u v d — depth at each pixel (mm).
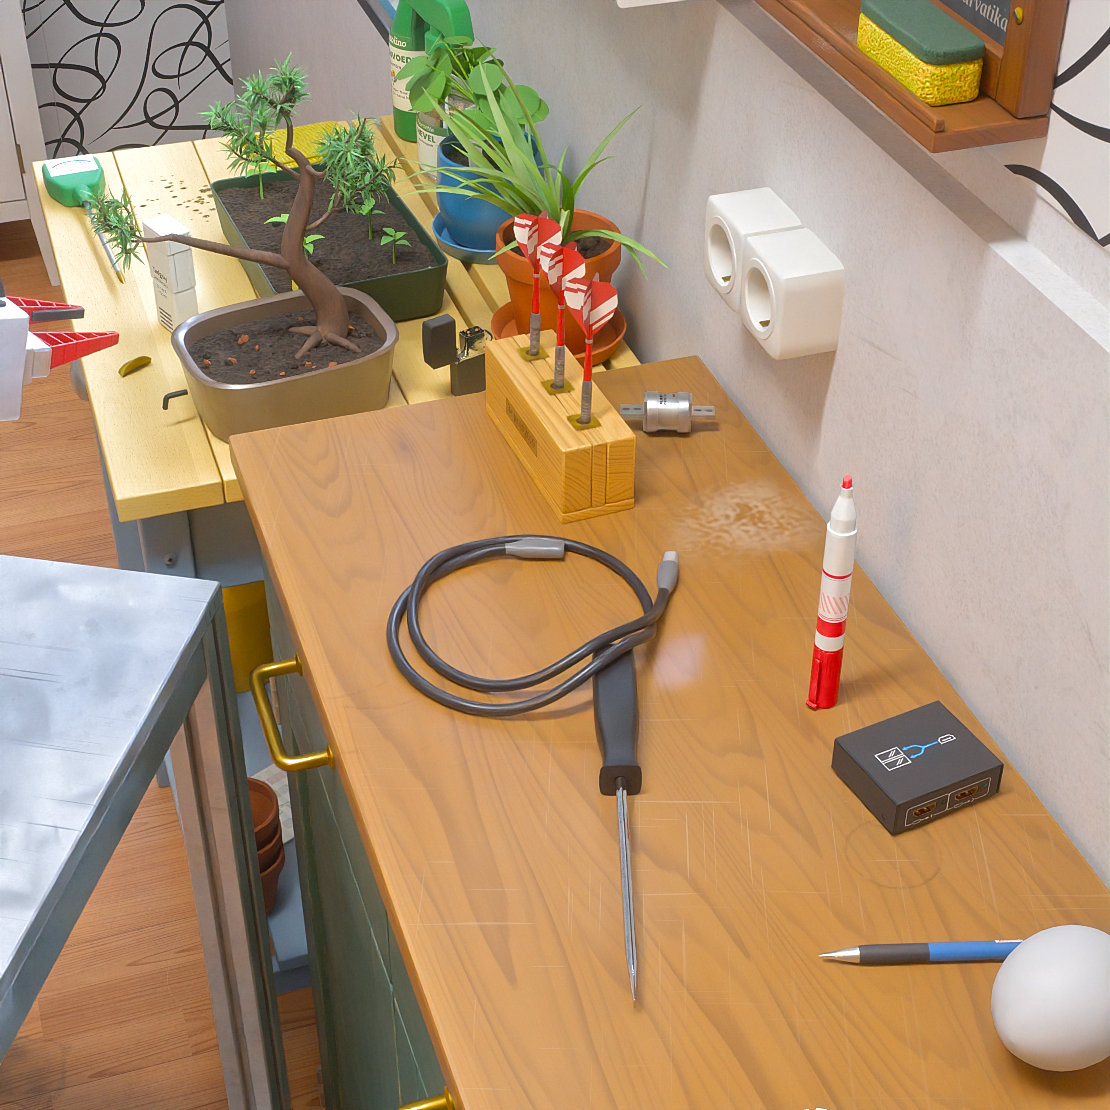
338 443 1309
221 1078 1920
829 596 1036
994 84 950
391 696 1093
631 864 969
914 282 1074
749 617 1152
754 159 1261
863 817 1013
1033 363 965
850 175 1127
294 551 1207
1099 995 843
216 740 1311
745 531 1225
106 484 1995
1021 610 1026
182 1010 1991
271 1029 1534
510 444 1302
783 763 1047
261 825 1682
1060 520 969
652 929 949
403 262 1565
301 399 1399
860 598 1168
